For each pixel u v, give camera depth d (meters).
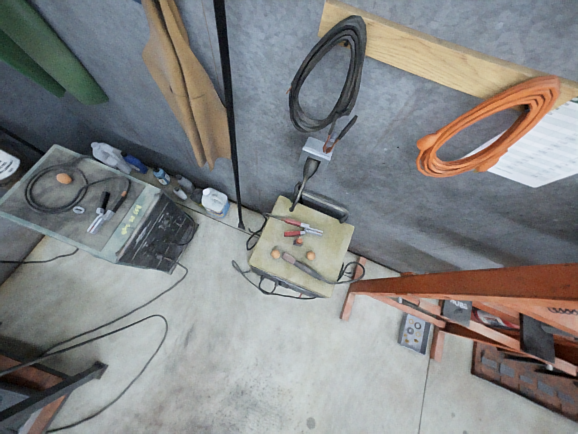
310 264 1.172
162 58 0.706
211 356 1.622
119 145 1.825
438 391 1.684
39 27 0.876
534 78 0.441
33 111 1.401
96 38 0.851
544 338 1.051
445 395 1.681
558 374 1.660
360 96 0.636
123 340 1.606
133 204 1.083
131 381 1.543
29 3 0.818
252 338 1.678
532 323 1.066
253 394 1.578
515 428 1.667
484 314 1.624
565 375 1.629
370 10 0.465
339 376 1.654
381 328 1.774
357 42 0.459
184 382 1.564
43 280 1.675
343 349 1.708
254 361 1.636
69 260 1.727
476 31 0.436
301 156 0.883
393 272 1.911
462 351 1.778
